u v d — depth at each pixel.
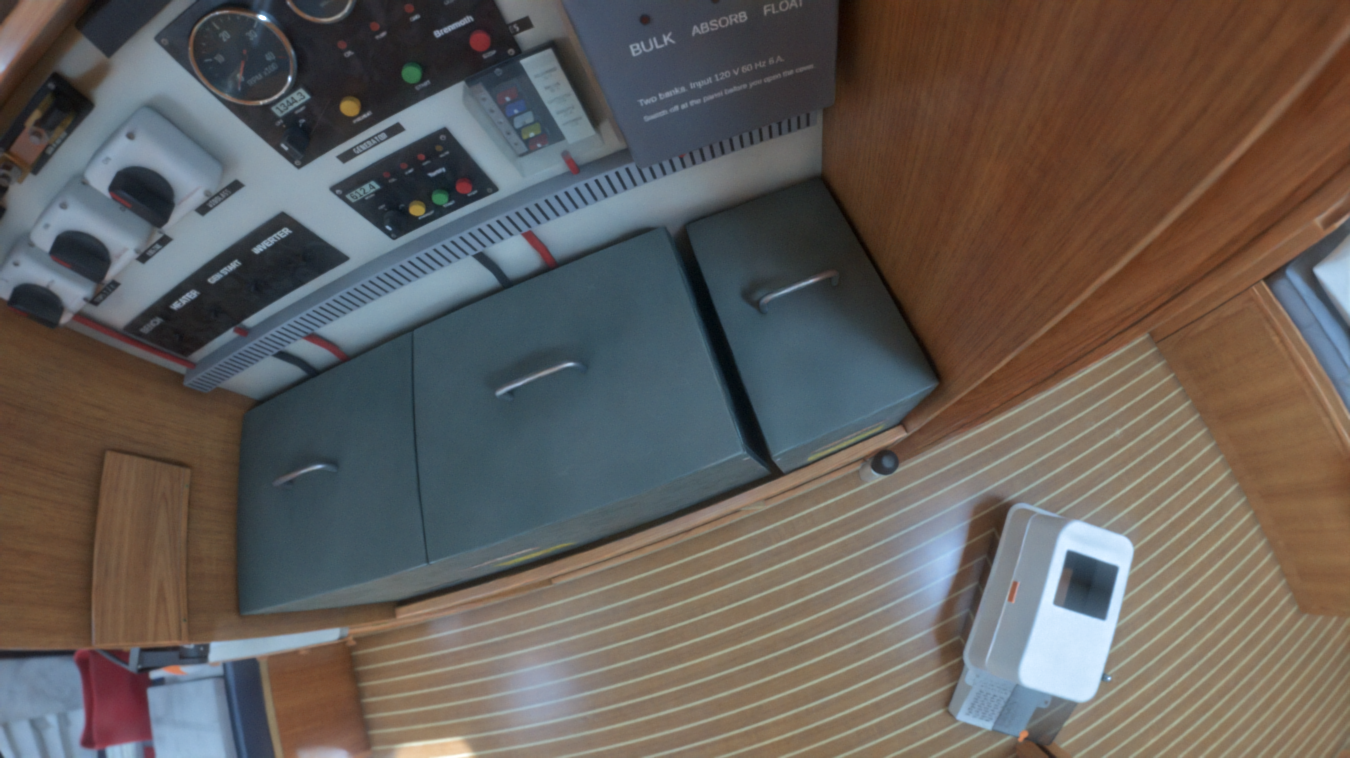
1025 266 0.295
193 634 0.283
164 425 0.352
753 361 0.531
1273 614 0.947
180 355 0.379
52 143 0.132
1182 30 0.133
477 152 0.406
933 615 1.107
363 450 0.457
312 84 0.266
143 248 0.240
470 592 0.646
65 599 0.155
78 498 0.209
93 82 0.147
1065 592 1.093
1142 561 1.100
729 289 0.576
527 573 0.662
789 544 1.221
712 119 0.387
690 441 0.449
